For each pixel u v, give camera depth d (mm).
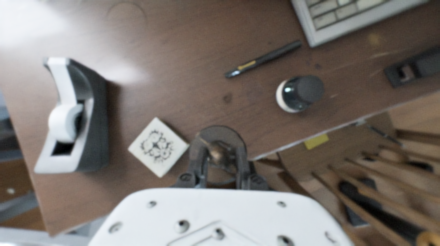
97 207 282
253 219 69
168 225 67
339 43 302
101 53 295
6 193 996
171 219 70
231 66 297
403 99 298
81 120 247
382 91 298
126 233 65
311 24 282
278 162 678
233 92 295
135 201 80
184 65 296
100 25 298
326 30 283
